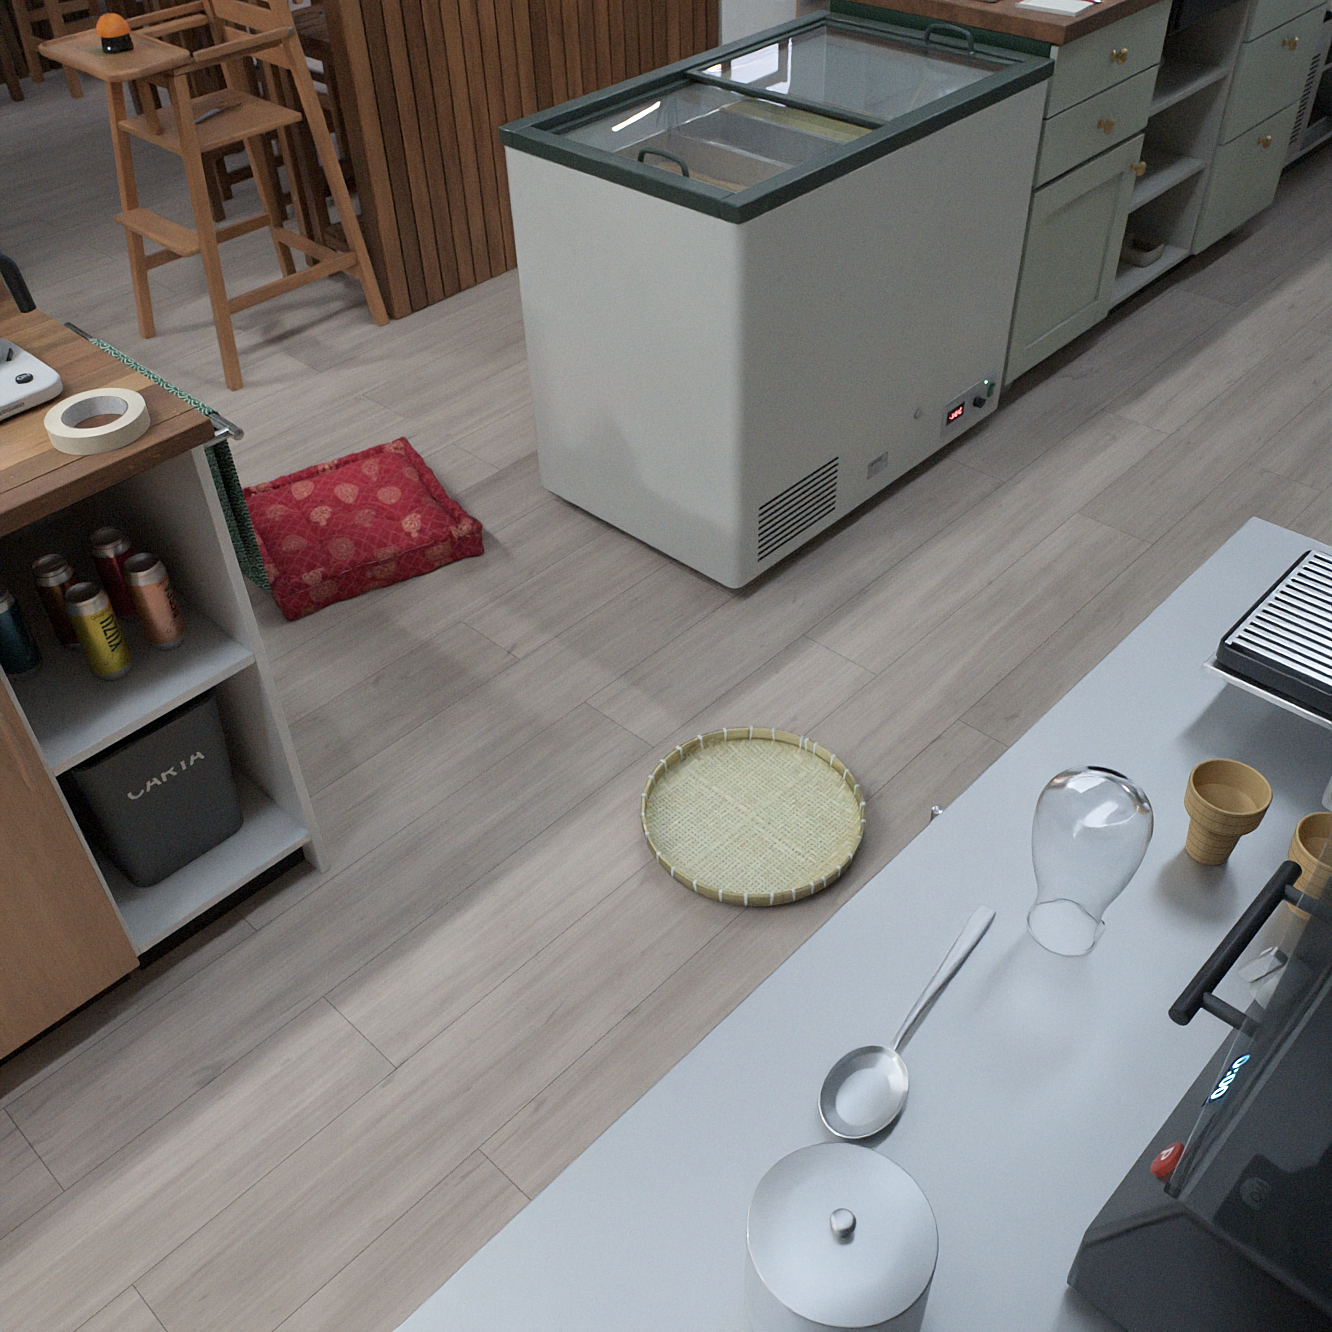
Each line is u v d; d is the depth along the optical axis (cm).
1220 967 71.3
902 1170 77.4
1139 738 115.9
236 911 219.9
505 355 363.9
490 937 214.1
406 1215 179.2
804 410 260.4
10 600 181.7
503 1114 190.2
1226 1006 69.5
